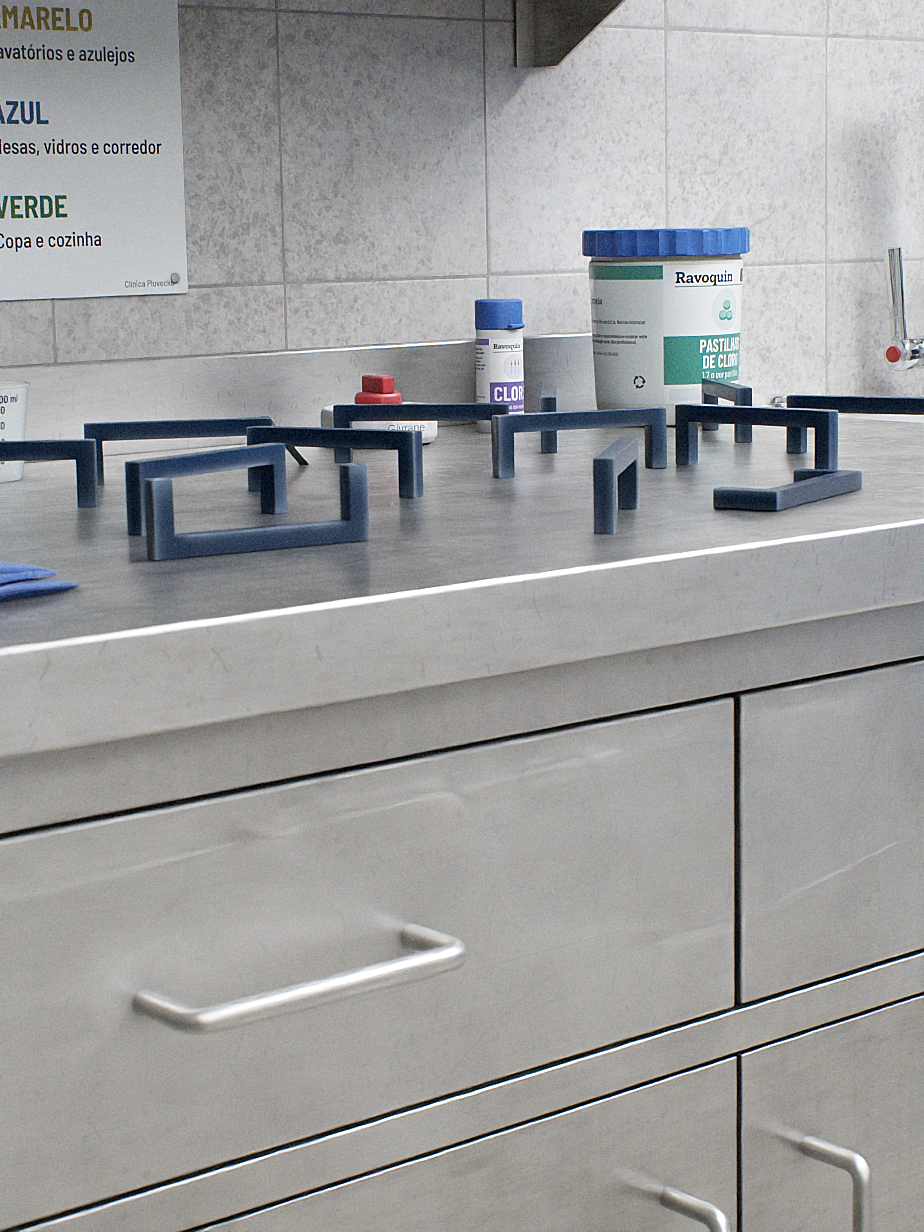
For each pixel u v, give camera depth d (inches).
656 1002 43.39
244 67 63.94
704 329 66.25
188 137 63.09
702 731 43.38
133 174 62.06
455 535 44.66
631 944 42.84
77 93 60.79
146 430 54.53
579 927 41.99
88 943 35.72
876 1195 47.90
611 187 72.56
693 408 56.08
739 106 75.56
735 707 44.08
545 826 41.23
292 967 38.15
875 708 46.29
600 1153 42.91
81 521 47.94
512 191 70.16
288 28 64.68
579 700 41.41
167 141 62.59
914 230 81.33
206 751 36.68
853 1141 47.27
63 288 61.14
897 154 80.39
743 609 42.86
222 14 63.34
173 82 62.51
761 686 44.26
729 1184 45.14
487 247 69.83
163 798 36.28
